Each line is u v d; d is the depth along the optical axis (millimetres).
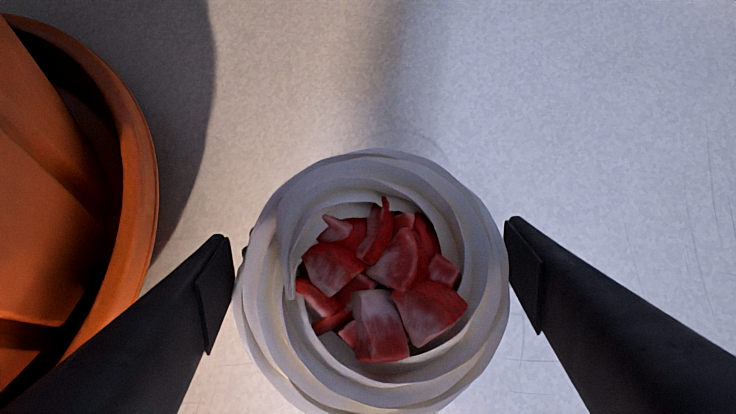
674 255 259
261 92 315
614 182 275
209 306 116
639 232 264
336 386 119
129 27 342
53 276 232
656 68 296
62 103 262
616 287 96
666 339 79
